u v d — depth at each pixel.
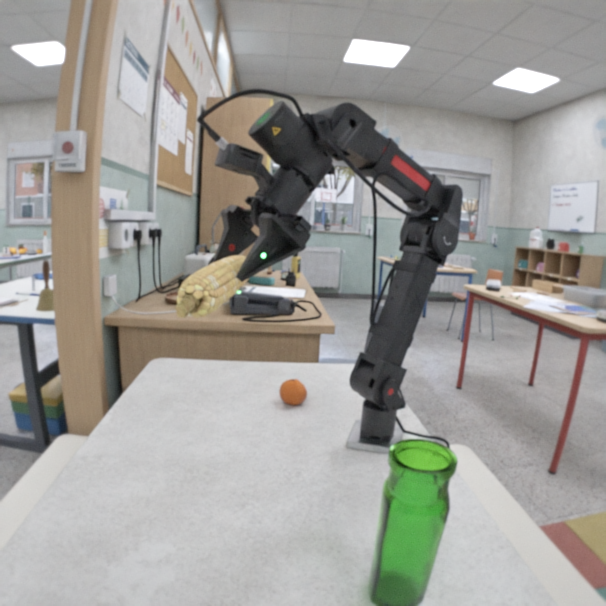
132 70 1.206
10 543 0.359
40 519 0.410
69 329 1.082
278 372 1.026
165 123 1.658
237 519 0.478
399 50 3.746
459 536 0.451
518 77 3.983
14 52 3.436
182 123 1.978
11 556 0.342
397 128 5.641
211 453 0.632
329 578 0.386
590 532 1.181
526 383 2.769
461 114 5.669
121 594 0.328
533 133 5.250
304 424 0.756
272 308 1.307
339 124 0.513
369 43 3.647
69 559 0.359
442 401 2.461
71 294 1.065
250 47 3.884
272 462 0.620
